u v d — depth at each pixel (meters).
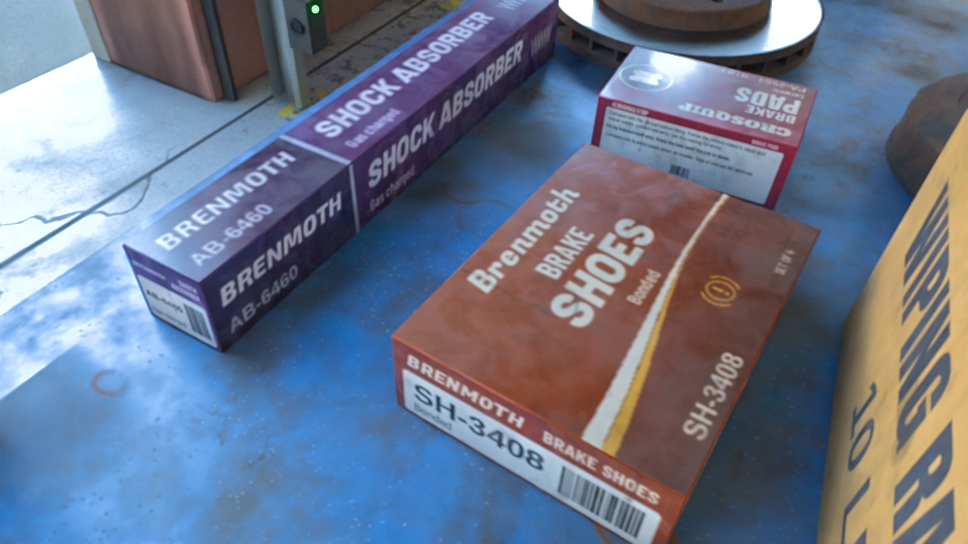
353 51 1.303
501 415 0.443
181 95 1.179
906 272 0.453
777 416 0.517
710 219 0.555
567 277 0.505
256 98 1.180
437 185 0.699
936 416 0.328
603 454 0.405
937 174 0.461
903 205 0.696
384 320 0.572
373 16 1.406
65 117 1.122
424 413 0.498
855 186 0.716
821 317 0.588
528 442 0.443
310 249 0.590
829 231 0.666
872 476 0.386
